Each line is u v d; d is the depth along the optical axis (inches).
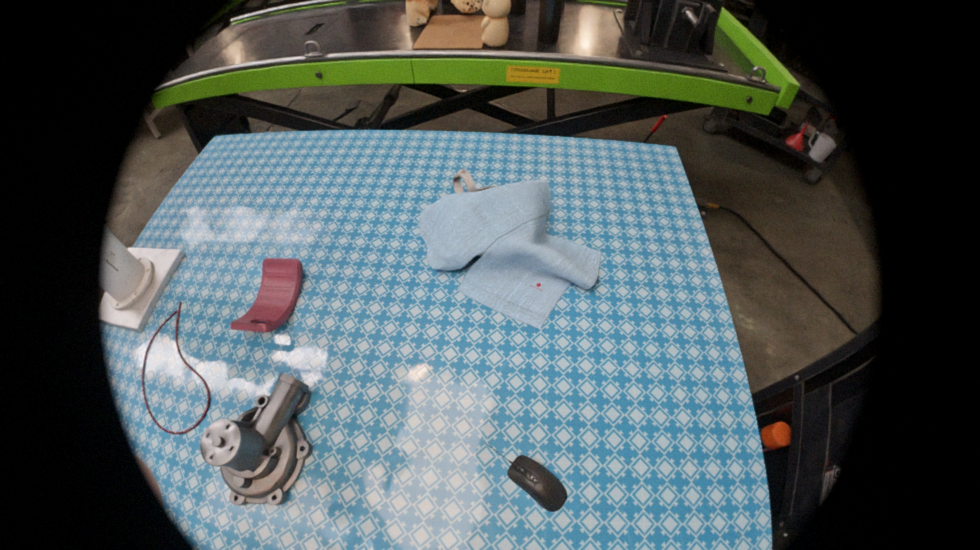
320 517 15.78
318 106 91.48
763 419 33.59
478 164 29.66
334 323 21.58
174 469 16.53
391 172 29.29
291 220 26.52
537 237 22.91
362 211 26.83
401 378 19.65
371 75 37.72
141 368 19.77
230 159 31.42
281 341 20.93
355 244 25.03
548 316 21.66
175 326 21.33
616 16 43.49
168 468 16.52
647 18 35.90
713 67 35.45
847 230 65.43
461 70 36.57
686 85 34.74
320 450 17.52
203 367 19.95
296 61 36.53
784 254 61.60
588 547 15.06
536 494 15.70
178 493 15.83
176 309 22.24
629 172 28.96
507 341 20.79
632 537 15.20
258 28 47.18
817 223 66.24
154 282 22.81
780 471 30.29
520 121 64.59
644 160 29.87
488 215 22.15
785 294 56.75
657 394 18.92
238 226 26.38
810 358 50.15
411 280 23.26
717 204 68.67
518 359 20.17
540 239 23.90
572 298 22.34
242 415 16.58
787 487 24.51
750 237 63.85
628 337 20.82
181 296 22.83
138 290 21.98
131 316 21.24
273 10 50.62
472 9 41.70
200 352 20.49
